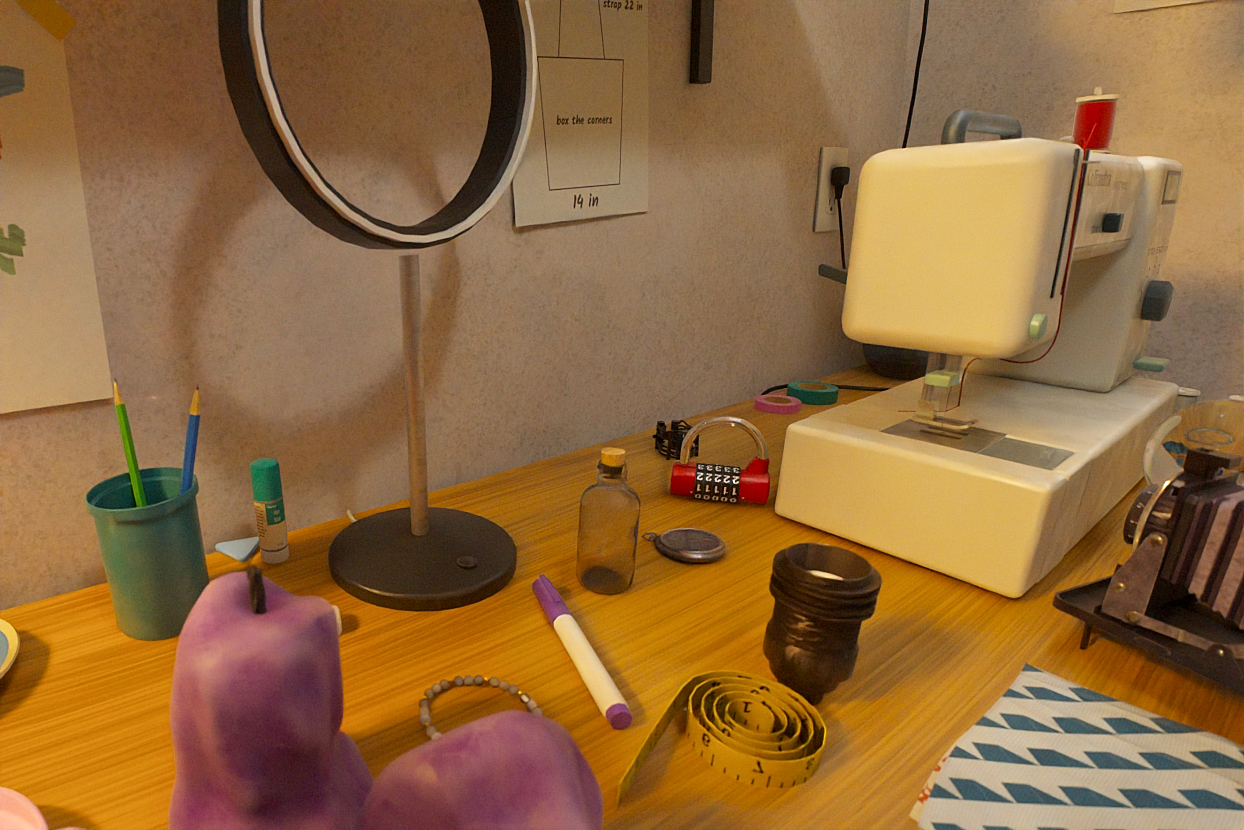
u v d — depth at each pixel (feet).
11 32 1.335
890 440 1.398
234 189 1.629
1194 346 2.077
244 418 1.800
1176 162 1.452
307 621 0.808
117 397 1.477
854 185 2.817
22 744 1.120
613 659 1.201
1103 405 1.474
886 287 1.314
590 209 2.130
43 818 0.877
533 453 2.316
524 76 1.444
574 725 1.052
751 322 2.701
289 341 1.799
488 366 2.125
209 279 1.660
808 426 1.539
